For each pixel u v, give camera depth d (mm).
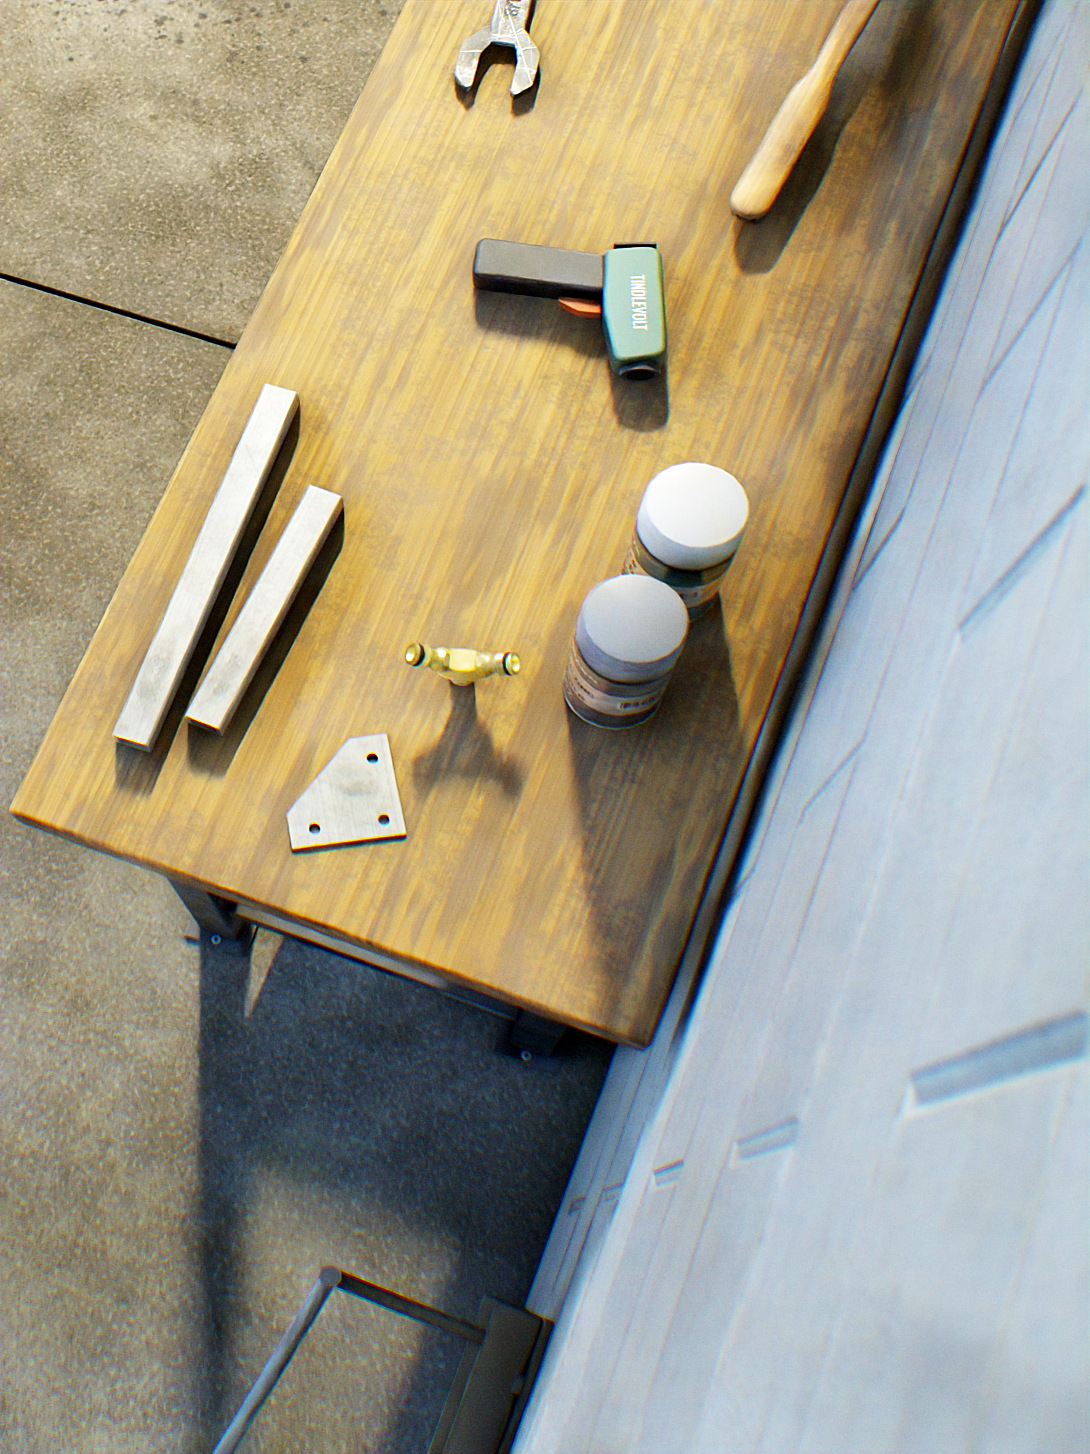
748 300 1756
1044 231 1148
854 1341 580
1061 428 823
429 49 1888
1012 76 1901
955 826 727
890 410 1822
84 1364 2242
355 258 1802
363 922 1562
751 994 1160
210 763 1622
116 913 2442
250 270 2793
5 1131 2348
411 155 1842
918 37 1854
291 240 1815
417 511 1698
